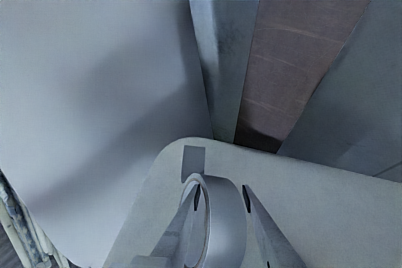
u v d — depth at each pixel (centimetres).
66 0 37.9
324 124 68.2
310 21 27.0
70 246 64.2
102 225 72.3
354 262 30.8
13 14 33.2
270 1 28.8
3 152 39.8
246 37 65.2
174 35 62.7
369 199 36.5
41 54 38.3
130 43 51.9
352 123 60.9
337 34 25.9
